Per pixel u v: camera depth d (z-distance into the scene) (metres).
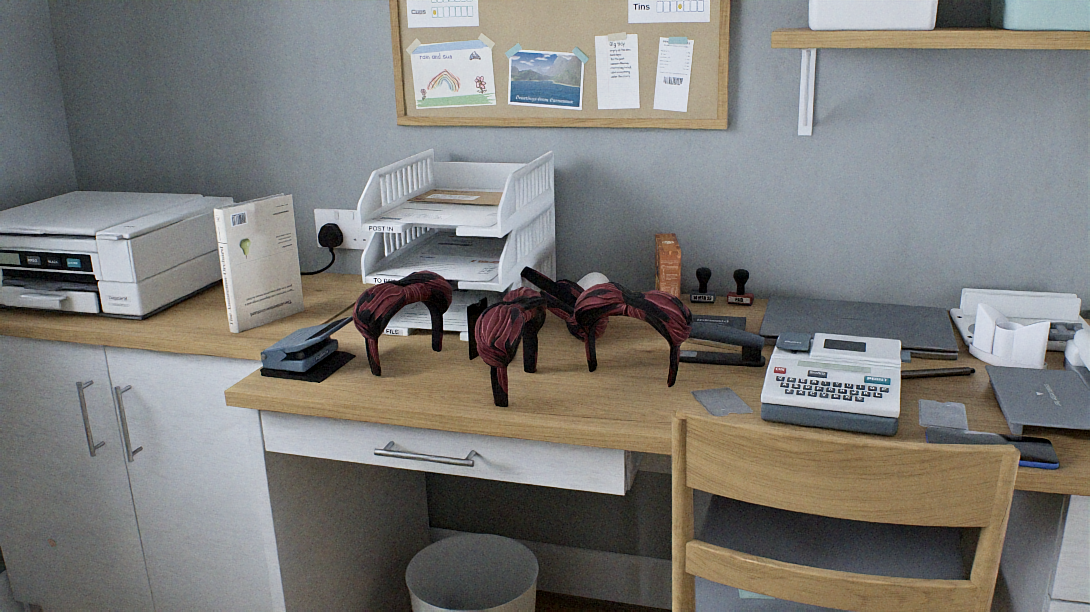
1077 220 1.563
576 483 1.282
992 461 0.997
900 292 1.685
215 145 1.999
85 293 1.699
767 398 1.207
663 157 1.734
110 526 1.812
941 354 1.412
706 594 1.312
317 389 1.369
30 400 1.771
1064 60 1.495
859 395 1.185
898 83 1.579
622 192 1.776
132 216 1.759
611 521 2.004
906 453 1.008
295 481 1.521
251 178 1.998
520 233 1.585
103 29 1.991
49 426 1.777
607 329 1.595
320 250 2.004
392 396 1.338
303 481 1.546
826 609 1.269
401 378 1.403
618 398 1.312
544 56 1.726
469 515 2.104
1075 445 1.131
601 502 1.997
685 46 1.649
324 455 1.390
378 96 1.858
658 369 1.413
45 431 1.784
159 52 1.969
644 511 1.974
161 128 2.025
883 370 1.236
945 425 1.194
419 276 1.433
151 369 1.657
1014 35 1.277
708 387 1.342
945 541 1.420
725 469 1.101
